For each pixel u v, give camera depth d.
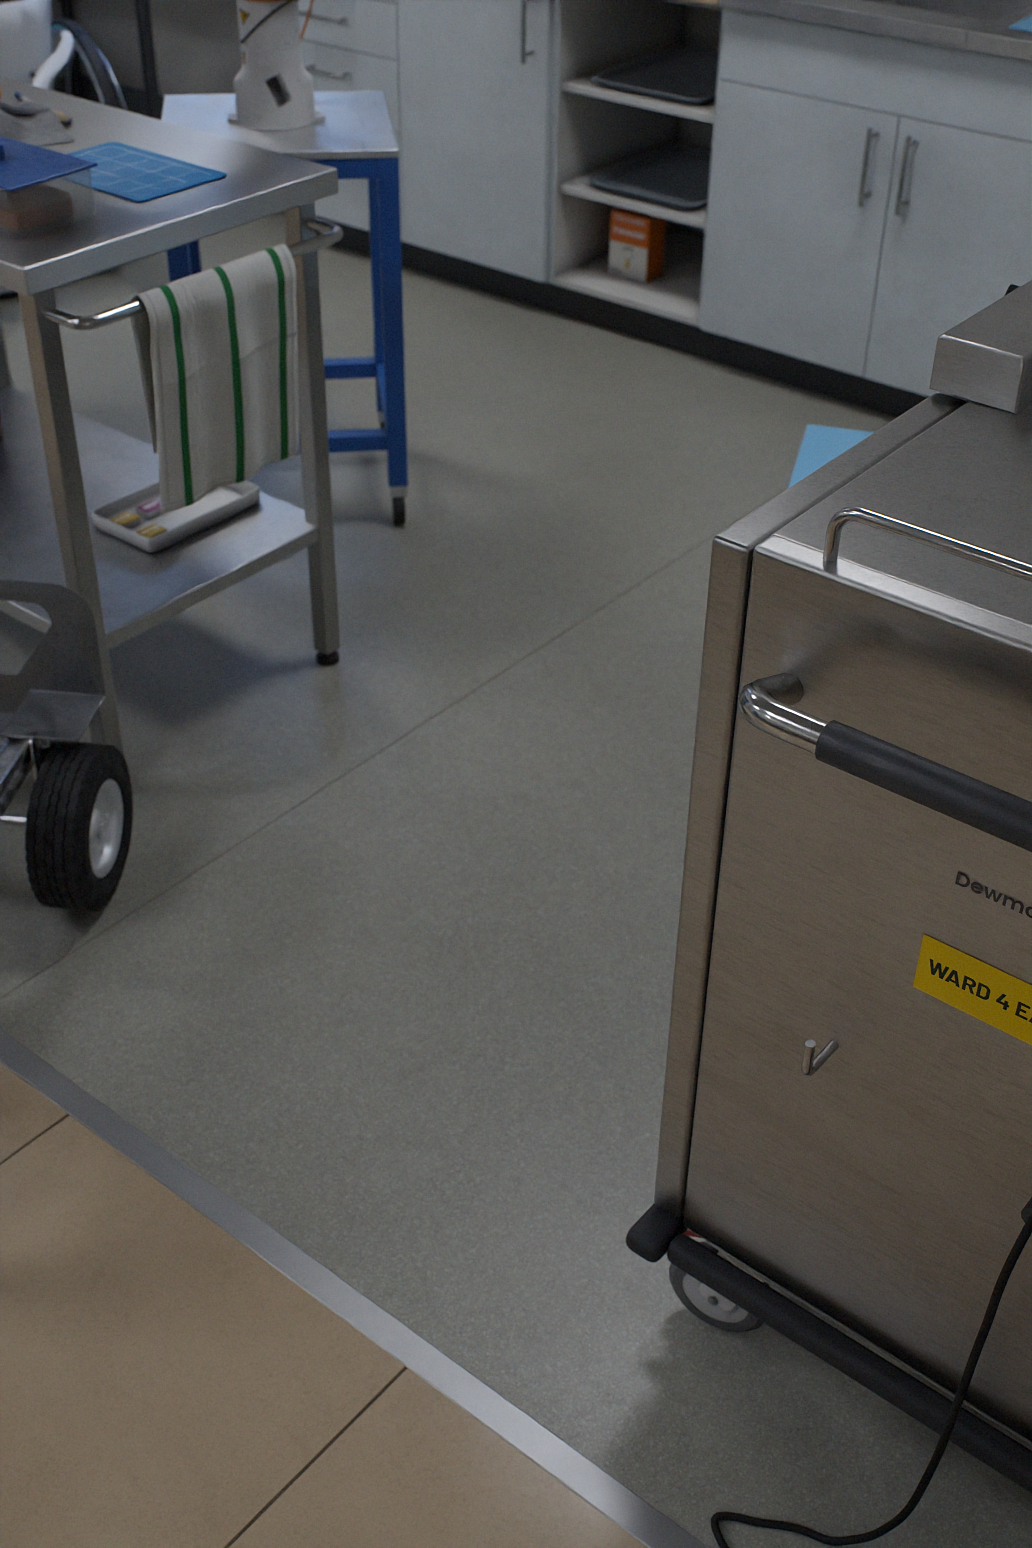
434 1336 1.962
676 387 4.197
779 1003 1.567
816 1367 1.935
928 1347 1.653
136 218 2.425
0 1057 2.313
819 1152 1.626
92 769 2.452
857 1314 1.701
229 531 2.945
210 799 2.797
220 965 2.470
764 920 1.530
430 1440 1.855
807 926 1.498
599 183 4.293
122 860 2.595
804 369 4.169
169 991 2.425
